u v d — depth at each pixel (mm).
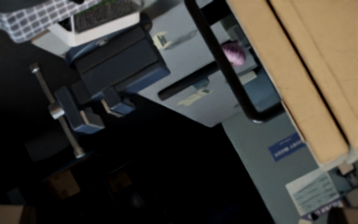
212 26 1749
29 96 5288
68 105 1406
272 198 3128
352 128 759
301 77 772
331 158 763
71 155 7804
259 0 783
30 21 979
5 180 4757
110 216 9299
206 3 1566
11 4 713
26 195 4881
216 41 1034
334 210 158
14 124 5739
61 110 1448
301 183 3113
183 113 2560
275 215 3122
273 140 3143
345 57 765
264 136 3149
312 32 771
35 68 1463
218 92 2523
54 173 7178
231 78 1025
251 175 3146
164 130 9116
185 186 11924
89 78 1414
